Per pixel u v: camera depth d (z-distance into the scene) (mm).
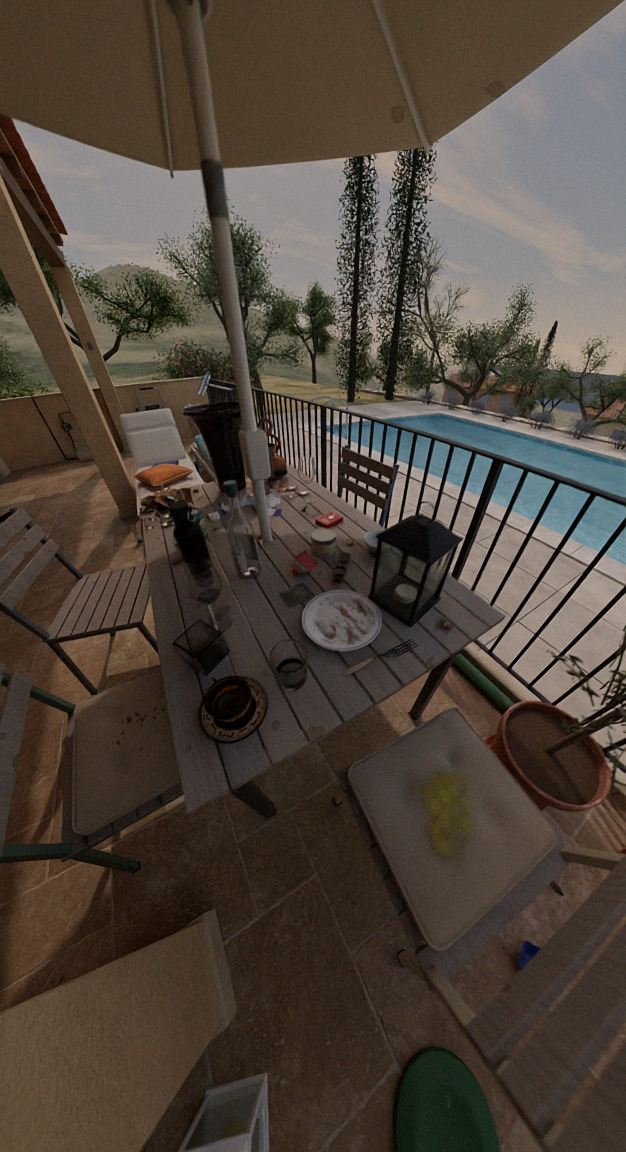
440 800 607
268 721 531
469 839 553
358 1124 507
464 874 510
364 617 725
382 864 555
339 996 645
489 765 665
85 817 583
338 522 1102
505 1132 493
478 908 476
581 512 806
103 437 2255
